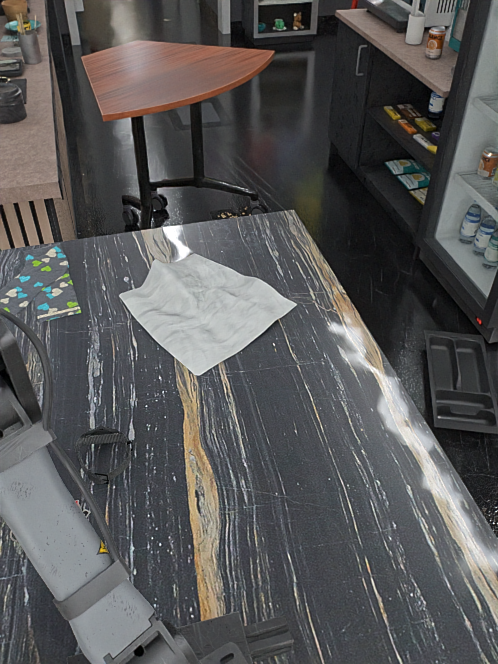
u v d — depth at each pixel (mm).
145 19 5414
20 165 1450
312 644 677
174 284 1096
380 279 2621
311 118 3855
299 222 1321
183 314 1087
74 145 3538
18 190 1382
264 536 774
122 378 974
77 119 3808
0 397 501
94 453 866
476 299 2264
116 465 851
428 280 2620
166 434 893
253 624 663
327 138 3642
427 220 2504
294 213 1348
